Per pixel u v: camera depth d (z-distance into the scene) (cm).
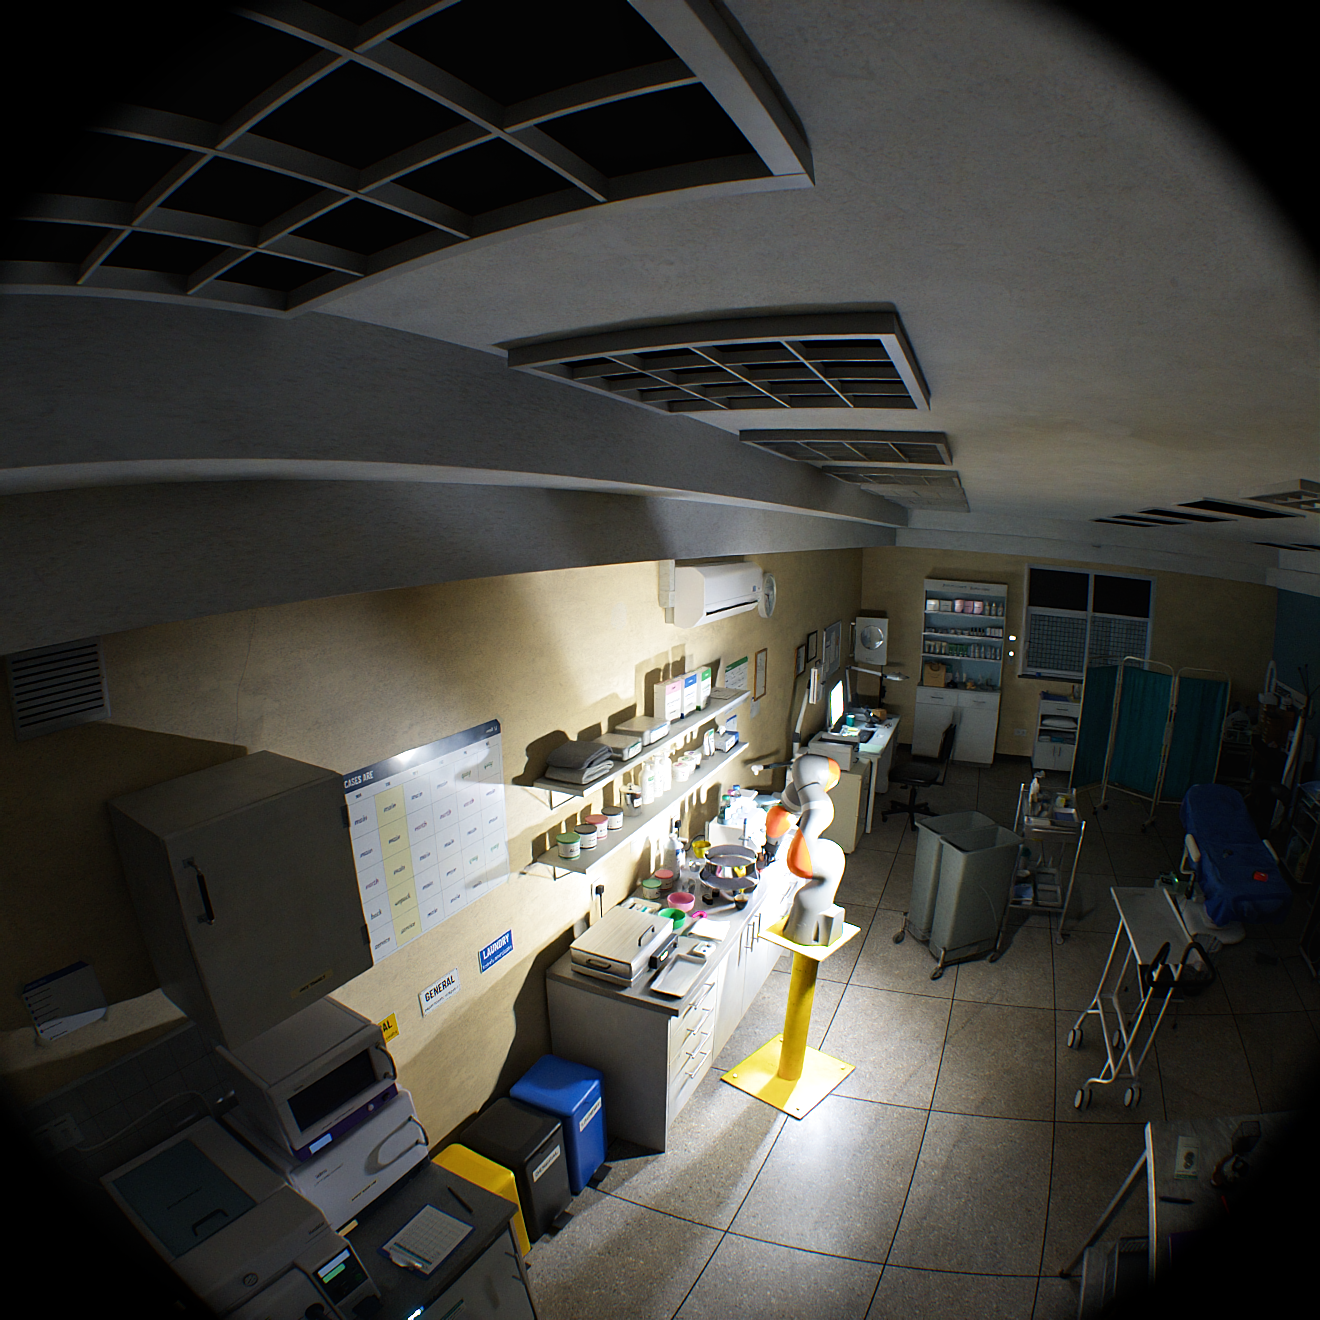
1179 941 242.8
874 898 499.0
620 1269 198.2
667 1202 235.6
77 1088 93.6
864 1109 286.0
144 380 56.8
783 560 527.6
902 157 41.2
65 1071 92.4
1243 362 65.2
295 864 127.1
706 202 53.8
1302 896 381.5
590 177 45.5
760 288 78.0
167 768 127.5
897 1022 352.2
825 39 27.4
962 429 172.4
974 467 261.2
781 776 576.6
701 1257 204.4
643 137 40.9
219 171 35.1
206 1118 120.1
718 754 392.2
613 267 71.7
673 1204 234.4
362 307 78.1
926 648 811.8
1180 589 672.2
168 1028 121.8
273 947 121.0
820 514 378.5
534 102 34.4
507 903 249.3
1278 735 542.0
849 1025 354.4
